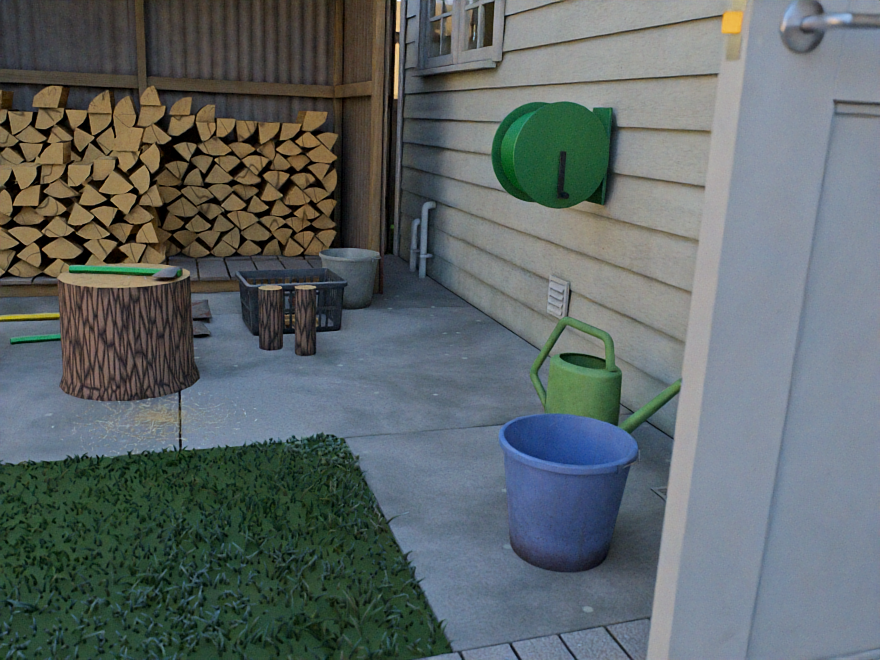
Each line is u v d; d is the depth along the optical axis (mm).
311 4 4748
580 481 1554
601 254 2746
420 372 2891
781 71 774
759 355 852
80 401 2461
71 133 4233
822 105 797
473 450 2226
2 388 2542
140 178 3779
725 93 791
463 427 2394
